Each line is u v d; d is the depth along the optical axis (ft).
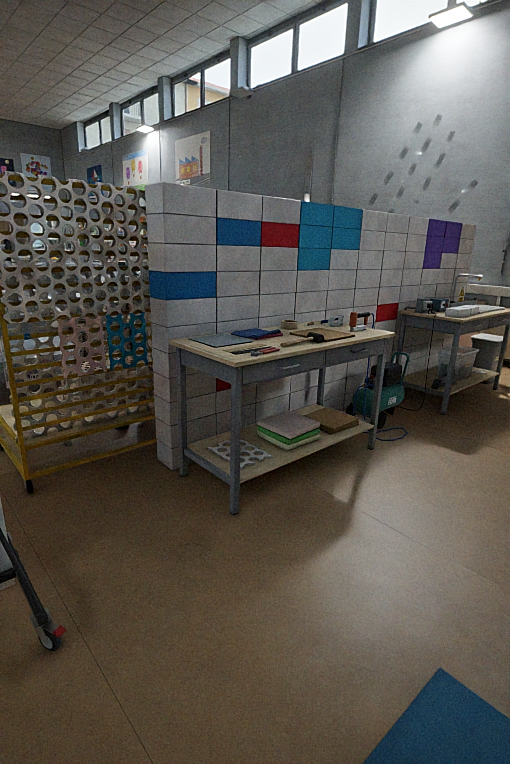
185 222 7.927
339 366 12.228
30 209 43.728
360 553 6.833
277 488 8.608
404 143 20.856
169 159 36.098
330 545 6.996
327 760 4.038
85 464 9.291
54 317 7.514
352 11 21.629
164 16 25.615
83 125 49.090
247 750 4.098
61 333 7.611
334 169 24.050
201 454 8.498
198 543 6.943
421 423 12.119
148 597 5.847
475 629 5.507
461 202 19.384
